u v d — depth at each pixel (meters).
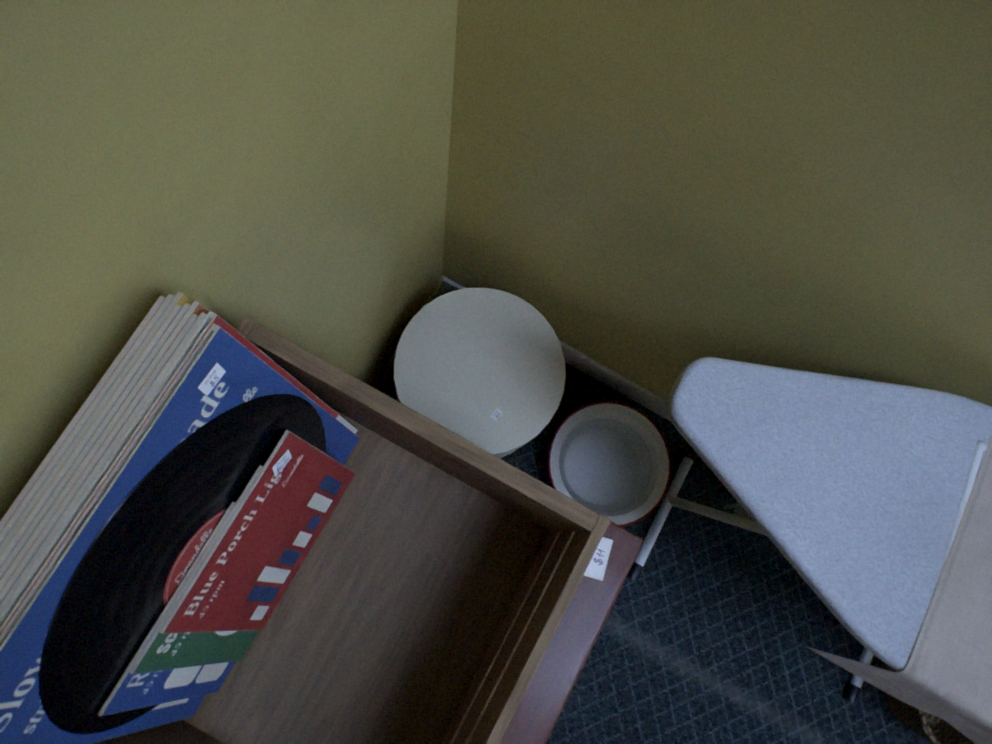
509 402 1.311
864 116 0.658
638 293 1.230
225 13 0.429
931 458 0.882
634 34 0.710
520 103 0.910
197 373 0.466
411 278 1.359
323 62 0.577
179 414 0.468
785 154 0.754
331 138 0.671
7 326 0.394
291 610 0.721
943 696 0.829
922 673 0.823
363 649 0.721
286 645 0.714
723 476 0.856
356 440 0.757
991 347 0.870
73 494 0.436
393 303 1.325
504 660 0.626
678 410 0.862
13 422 0.443
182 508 0.516
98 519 0.441
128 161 0.417
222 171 0.520
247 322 0.576
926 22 0.549
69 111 0.355
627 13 0.691
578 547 0.585
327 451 0.703
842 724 1.644
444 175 1.172
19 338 0.408
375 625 0.727
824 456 0.868
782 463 0.860
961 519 0.869
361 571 0.736
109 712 0.537
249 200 0.583
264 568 0.656
